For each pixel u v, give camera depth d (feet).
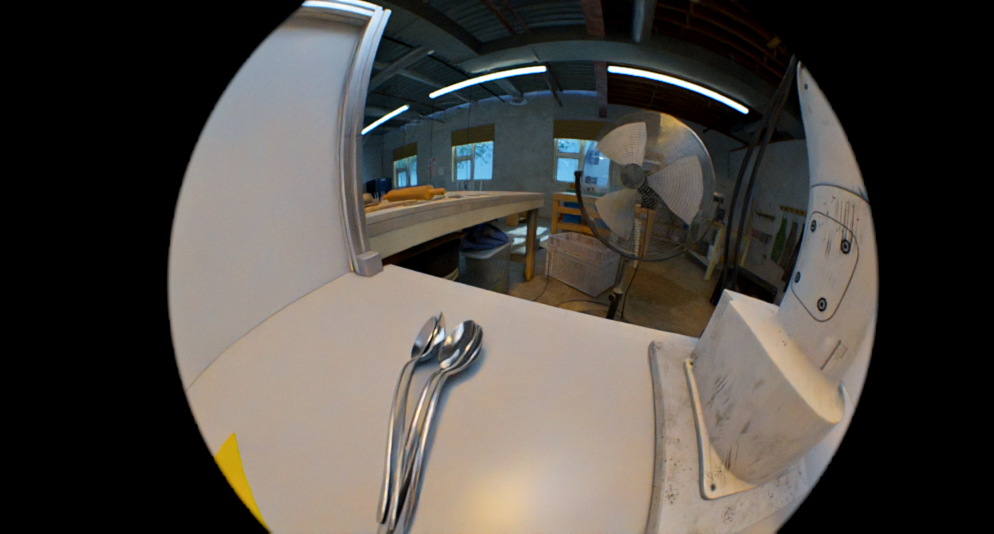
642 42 2.886
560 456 0.308
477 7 2.882
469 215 2.529
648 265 8.360
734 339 0.265
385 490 0.174
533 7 3.101
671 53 2.711
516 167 17.163
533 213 5.368
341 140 0.629
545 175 16.615
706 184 11.323
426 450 0.292
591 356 0.572
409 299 0.801
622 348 0.598
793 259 3.700
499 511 0.200
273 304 0.517
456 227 2.340
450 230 2.249
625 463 0.274
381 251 1.434
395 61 4.378
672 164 2.128
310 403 0.279
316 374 0.366
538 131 14.965
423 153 19.673
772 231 5.578
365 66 0.455
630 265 8.145
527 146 15.929
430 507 0.183
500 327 0.684
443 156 19.054
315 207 0.690
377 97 9.644
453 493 0.221
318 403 0.292
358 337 0.552
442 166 19.634
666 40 2.364
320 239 0.776
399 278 0.975
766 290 3.139
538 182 17.115
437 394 0.365
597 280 5.339
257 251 0.390
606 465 0.278
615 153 2.828
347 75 0.430
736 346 0.252
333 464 0.179
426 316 0.707
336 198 0.805
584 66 8.170
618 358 0.559
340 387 0.364
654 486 0.203
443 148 18.620
